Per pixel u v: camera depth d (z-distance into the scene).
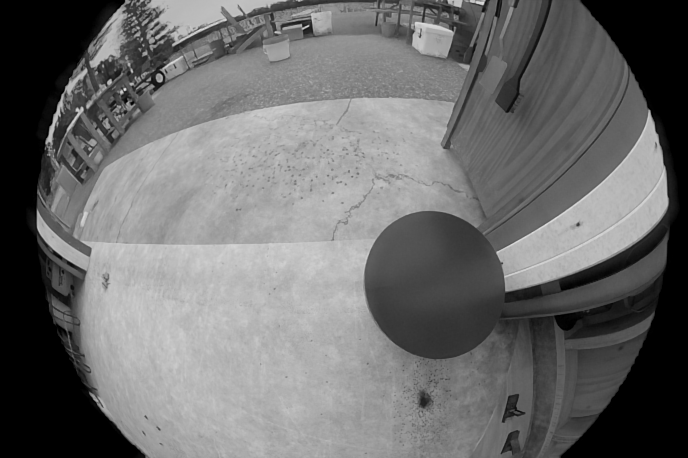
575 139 0.222
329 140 0.900
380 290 0.295
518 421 0.277
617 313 0.165
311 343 0.490
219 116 1.127
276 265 0.607
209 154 0.912
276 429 0.347
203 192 0.776
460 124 0.698
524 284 0.318
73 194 1.067
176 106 1.423
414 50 1.808
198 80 1.803
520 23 0.230
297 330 0.508
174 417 0.287
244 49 2.452
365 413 0.384
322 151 0.862
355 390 0.421
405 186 0.751
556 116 0.264
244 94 1.274
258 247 0.639
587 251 0.170
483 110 0.535
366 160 0.825
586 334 0.234
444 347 0.245
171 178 0.846
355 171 0.794
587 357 0.212
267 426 0.349
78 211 0.830
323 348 0.483
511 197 0.474
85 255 0.534
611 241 0.122
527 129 0.369
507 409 0.313
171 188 0.807
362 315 0.528
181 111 1.314
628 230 0.087
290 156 0.855
